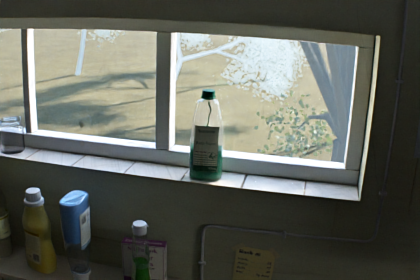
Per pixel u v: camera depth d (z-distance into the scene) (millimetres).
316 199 1210
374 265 1226
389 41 1059
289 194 1221
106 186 1333
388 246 1202
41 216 1294
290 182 1290
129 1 1168
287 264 1281
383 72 1083
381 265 1221
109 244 1388
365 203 1183
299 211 1229
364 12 1054
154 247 1289
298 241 1254
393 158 1135
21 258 1405
